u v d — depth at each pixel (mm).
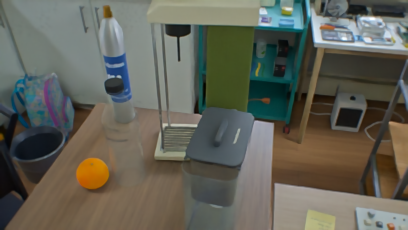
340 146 2391
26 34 2291
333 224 975
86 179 837
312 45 2645
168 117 1025
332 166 2242
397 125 1815
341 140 2440
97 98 2517
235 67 796
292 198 1046
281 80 2223
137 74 2331
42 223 802
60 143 2178
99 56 2296
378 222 959
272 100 2598
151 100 2443
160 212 830
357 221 975
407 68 1628
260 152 996
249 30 740
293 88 2275
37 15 2191
